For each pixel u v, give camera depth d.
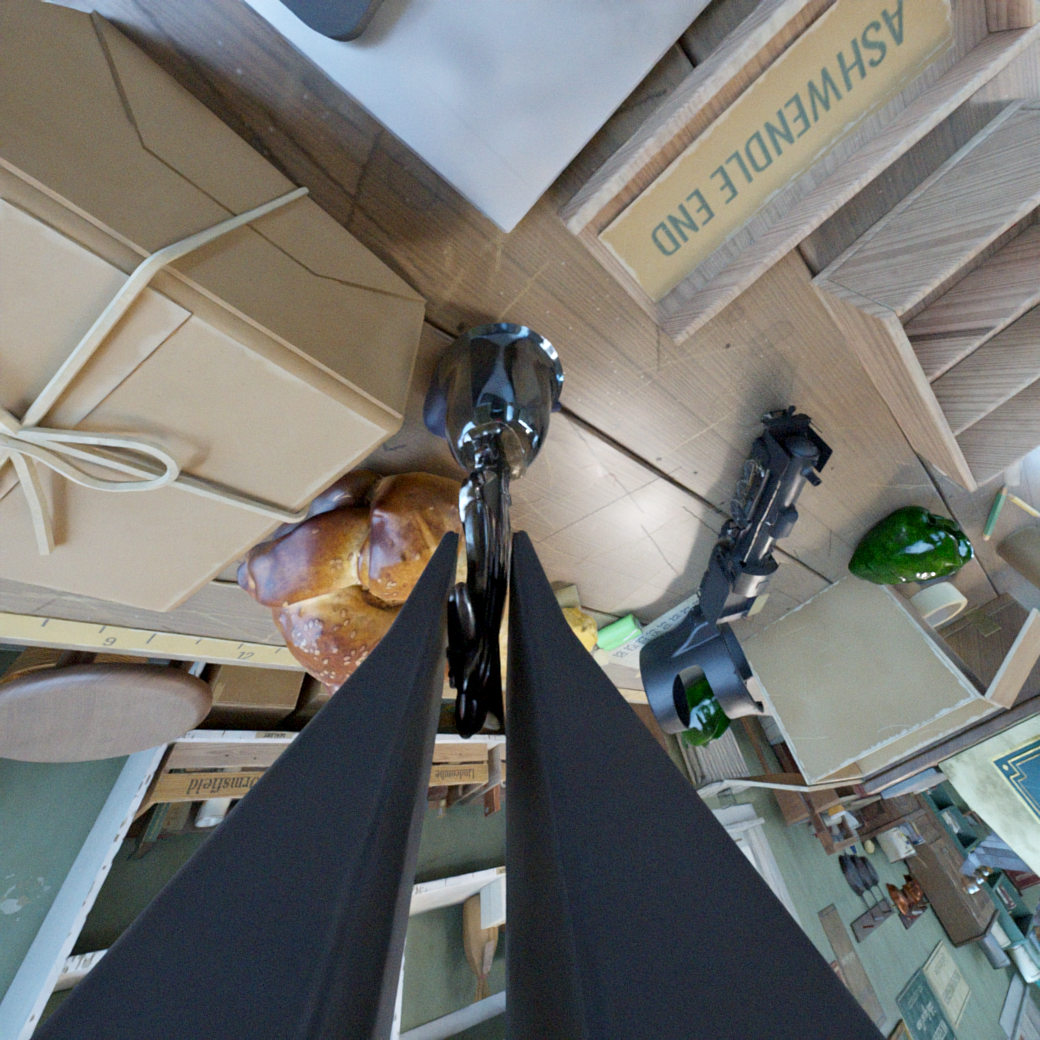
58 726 0.692
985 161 0.192
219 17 0.120
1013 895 4.771
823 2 0.152
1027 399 0.320
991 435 0.324
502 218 0.158
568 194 0.172
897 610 0.437
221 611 0.256
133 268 0.077
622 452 0.268
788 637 0.490
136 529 0.108
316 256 0.126
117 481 0.096
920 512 0.389
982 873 0.673
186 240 0.084
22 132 0.072
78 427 0.090
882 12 0.157
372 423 0.108
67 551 0.106
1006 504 0.488
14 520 0.098
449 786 1.740
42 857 1.054
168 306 0.081
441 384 0.153
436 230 0.166
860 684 0.426
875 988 2.733
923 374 0.218
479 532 0.080
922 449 0.333
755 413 0.280
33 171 0.070
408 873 0.052
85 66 0.097
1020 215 0.173
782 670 0.477
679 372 0.242
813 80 0.165
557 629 0.059
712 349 0.239
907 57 0.169
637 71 0.143
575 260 0.188
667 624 0.431
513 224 0.161
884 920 3.255
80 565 0.109
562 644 0.056
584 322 0.207
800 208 0.190
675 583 0.387
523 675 0.058
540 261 0.184
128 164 0.088
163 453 0.093
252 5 0.112
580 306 0.202
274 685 1.383
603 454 0.264
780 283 0.225
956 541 0.366
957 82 0.169
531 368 0.135
